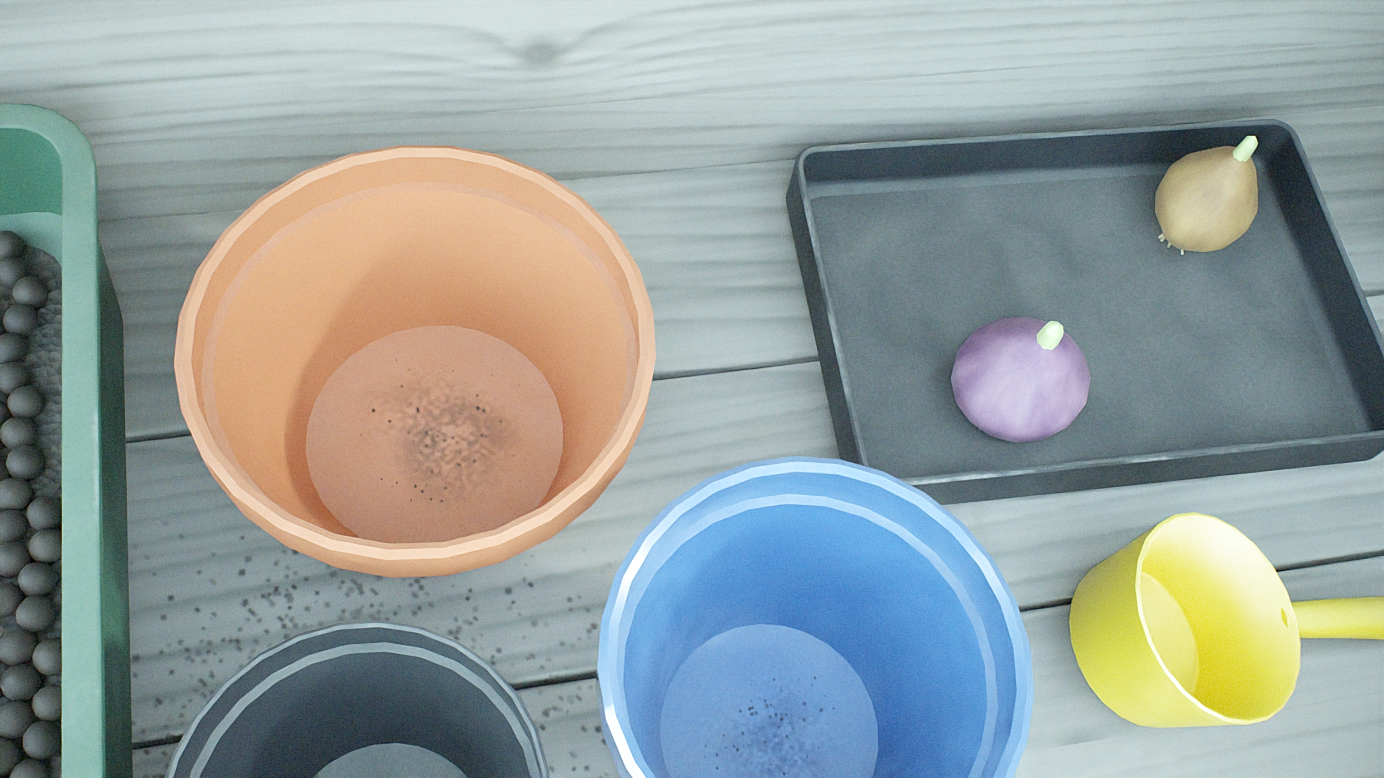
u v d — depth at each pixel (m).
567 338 0.503
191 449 0.505
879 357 0.548
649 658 0.440
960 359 0.521
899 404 0.539
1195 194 0.555
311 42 0.474
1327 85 0.617
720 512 0.427
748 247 0.570
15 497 0.434
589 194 0.574
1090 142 0.584
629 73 0.520
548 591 0.495
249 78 0.485
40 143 0.454
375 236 0.493
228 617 0.479
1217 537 0.486
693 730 0.469
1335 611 0.484
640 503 0.514
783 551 0.452
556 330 0.507
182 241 0.544
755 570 0.459
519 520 0.415
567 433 0.509
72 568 0.385
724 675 0.479
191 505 0.496
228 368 0.454
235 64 0.477
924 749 0.438
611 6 0.486
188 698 0.465
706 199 0.579
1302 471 0.550
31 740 0.401
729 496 0.420
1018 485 0.513
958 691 0.427
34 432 0.448
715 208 0.578
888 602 0.453
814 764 0.468
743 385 0.541
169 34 0.459
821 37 0.522
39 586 0.423
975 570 0.412
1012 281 0.571
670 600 0.439
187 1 0.447
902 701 0.460
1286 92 0.616
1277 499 0.543
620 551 0.505
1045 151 0.585
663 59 0.517
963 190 0.590
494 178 0.480
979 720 0.410
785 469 0.416
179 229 0.546
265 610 0.481
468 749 0.440
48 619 0.420
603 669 0.382
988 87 0.571
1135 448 0.541
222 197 0.542
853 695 0.480
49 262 0.483
